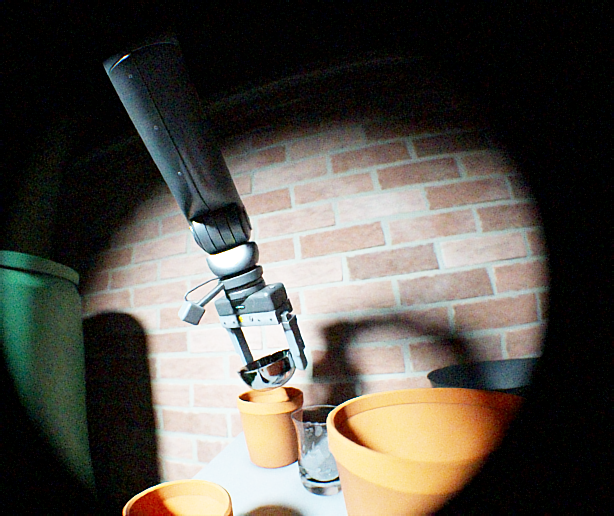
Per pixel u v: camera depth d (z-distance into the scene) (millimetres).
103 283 824
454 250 533
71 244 924
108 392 742
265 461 369
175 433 655
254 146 736
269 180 702
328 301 597
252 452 383
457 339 502
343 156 650
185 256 741
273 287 330
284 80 721
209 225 307
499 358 468
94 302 822
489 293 497
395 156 610
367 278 581
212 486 202
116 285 803
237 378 631
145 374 711
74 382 497
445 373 421
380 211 598
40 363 413
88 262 868
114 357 760
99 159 962
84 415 530
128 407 711
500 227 508
